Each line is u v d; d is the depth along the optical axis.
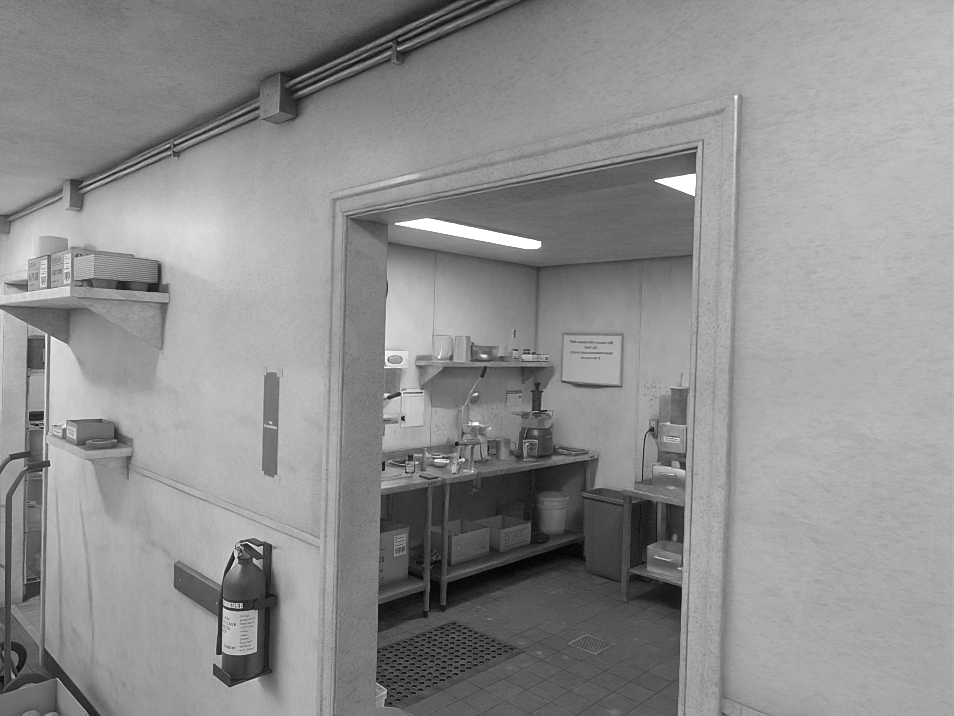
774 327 0.964
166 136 2.441
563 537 5.482
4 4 1.493
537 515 5.628
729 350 0.995
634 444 5.364
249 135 2.056
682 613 1.057
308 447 1.810
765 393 0.972
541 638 4.081
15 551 4.359
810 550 0.928
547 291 5.992
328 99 1.760
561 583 5.046
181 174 2.404
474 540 4.847
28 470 3.097
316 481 1.781
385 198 1.574
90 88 1.987
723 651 1.010
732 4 1.012
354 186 1.676
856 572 0.888
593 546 5.270
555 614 4.455
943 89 0.827
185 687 2.337
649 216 3.645
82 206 3.193
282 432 1.904
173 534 2.421
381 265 1.767
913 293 0.846
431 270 5.161
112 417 2.876
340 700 1.716
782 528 0.954
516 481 5.940
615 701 3.375
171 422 2.443
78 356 3.213
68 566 3.289
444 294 5.264
